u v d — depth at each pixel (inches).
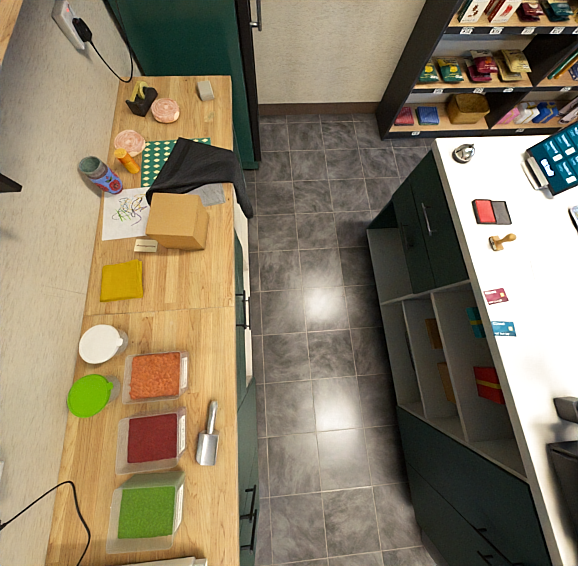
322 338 63.05
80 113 30.78
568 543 24.06
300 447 56.10
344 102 80.14
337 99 78.91
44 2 26.53
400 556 51.30
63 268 26.88
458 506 37.56
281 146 79.41
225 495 24.71
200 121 37.72
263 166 77.00
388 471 55.46
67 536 23.34
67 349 26.76
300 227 71.60
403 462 56.06
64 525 23.56
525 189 35.59
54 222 26.11
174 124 37.36
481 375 37.35
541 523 25.42
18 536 20.79
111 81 37.56
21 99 23.34
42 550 22.73
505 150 37.45
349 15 57.87
